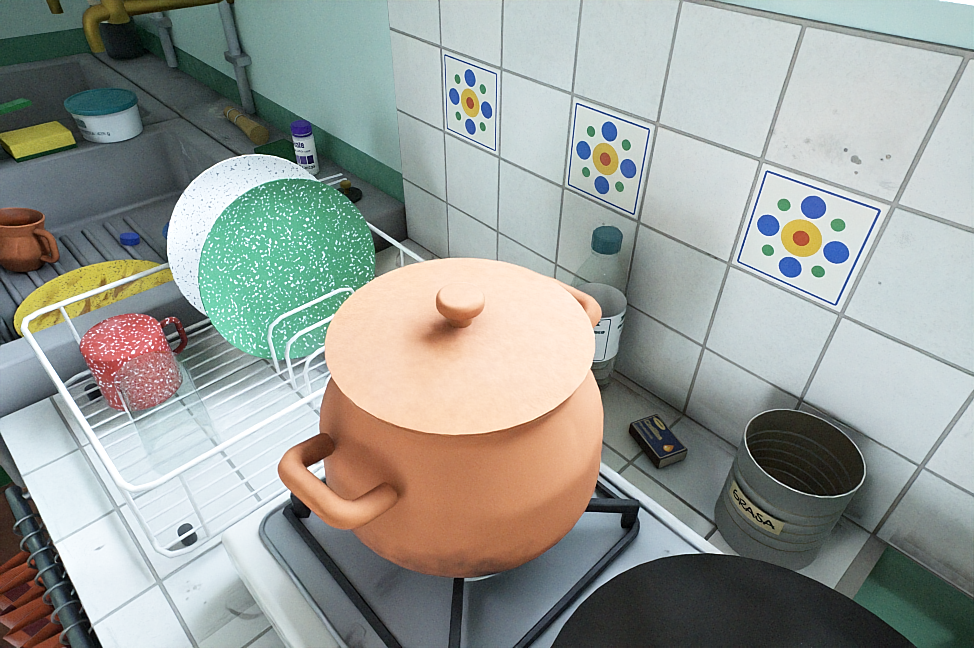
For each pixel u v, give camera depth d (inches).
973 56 16.69
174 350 30.71
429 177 36.81
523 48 27.37
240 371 31.94
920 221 19.11
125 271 41.66
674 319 27.74
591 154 27.12
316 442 15.91
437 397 14.70
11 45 58.41
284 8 41.14
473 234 36.04
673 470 27.53
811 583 19.10
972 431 20.72
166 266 30.59
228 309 28.39
